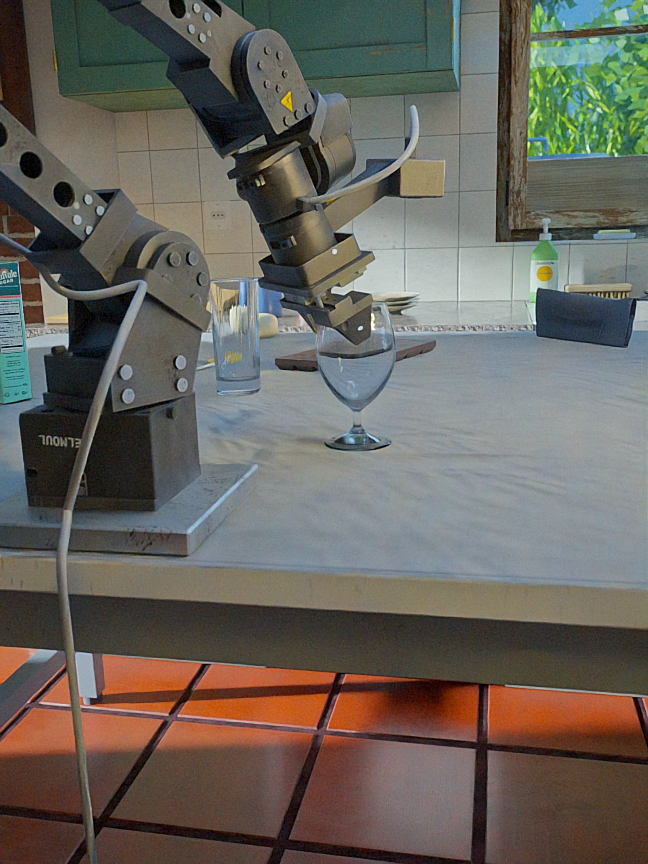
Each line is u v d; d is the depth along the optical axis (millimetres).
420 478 673
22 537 540
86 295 536
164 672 2141
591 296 1451
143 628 535
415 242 2330
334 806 1619
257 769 1738
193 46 589
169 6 589
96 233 537
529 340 1507
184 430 602
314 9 1946
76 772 1746
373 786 1674
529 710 1924
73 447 557
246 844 1529
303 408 963
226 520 586
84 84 2087
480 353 1362
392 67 1935
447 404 962
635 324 1659
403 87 2135
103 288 560
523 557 504
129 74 2059
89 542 531
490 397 996
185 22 579
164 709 1972
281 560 510
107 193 562
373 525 567
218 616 522
